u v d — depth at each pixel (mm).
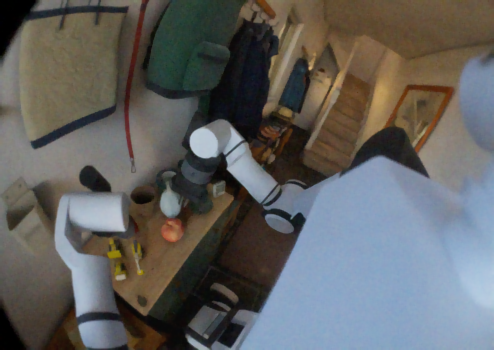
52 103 122
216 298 810
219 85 796
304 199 367
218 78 503
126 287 370
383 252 53
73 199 146
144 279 423
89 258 130
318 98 4191
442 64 984
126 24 223
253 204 1846
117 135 425
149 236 545
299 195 403
